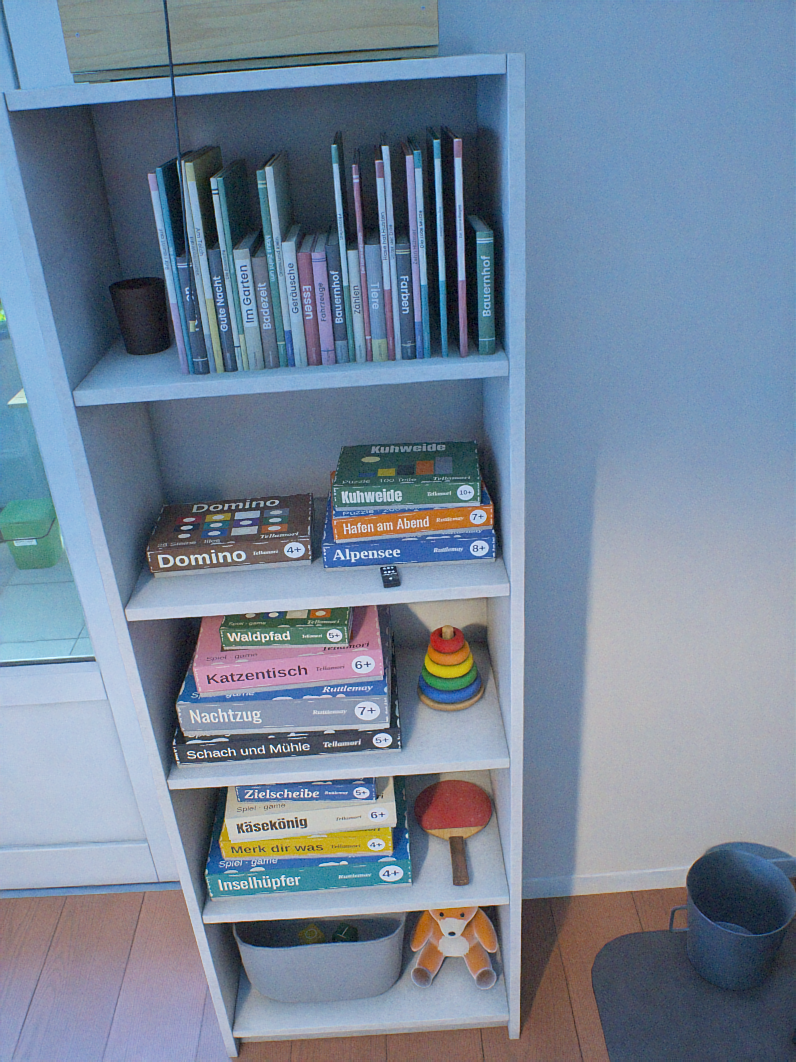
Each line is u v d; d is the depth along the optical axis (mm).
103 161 1279
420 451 1371
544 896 2058
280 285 1087
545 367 1469
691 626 1722
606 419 1515
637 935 1949
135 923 2060
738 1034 1733
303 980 1712
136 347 1224
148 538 1409
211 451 1497
